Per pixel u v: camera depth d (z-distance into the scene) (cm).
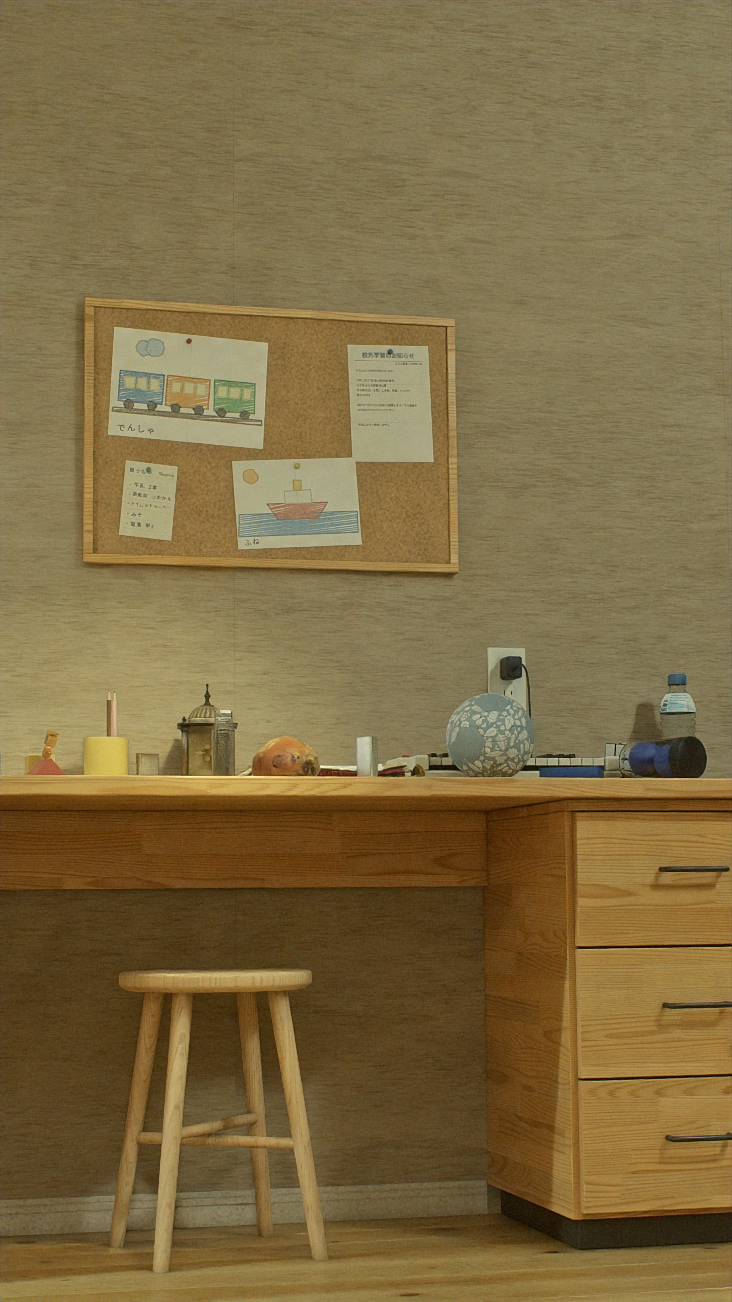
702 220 395.7
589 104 392.9
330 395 373.1
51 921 352.6
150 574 363.2
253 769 319.0
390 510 373.4
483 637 376.2
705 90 398.9
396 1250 326.8
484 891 369.9
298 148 378.3
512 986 353.5
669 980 328.6
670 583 385.9
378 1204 359.7
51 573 359.1
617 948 327.4
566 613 380.4
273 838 359.9
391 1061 363.6
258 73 378.1
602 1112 323.7
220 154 374.7
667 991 328.4
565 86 392.1
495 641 376.6
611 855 328.7
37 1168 347.5
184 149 373.2
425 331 378.7
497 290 384.3
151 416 365.0
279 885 359.2
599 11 395.6
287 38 380.2
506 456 381.1
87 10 371.9
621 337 389.1
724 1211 328.5
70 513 361.1
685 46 399.0
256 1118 339.4
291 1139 322.4
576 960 326.7
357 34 383.5
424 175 383.5
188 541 364.1
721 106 399.4
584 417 385.6
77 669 358.4
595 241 390.0
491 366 382.4
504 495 380.2
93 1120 350.5
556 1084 331.0
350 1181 359.5
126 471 362.7
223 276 372.3
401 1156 362.1
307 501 369.8
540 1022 339.1
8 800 317.6
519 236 386.5
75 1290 295.2
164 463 364.6
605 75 394.3
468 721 329.2
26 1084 348.6
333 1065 361.1
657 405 389.3
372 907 365.8
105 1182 349.8
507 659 371.7
